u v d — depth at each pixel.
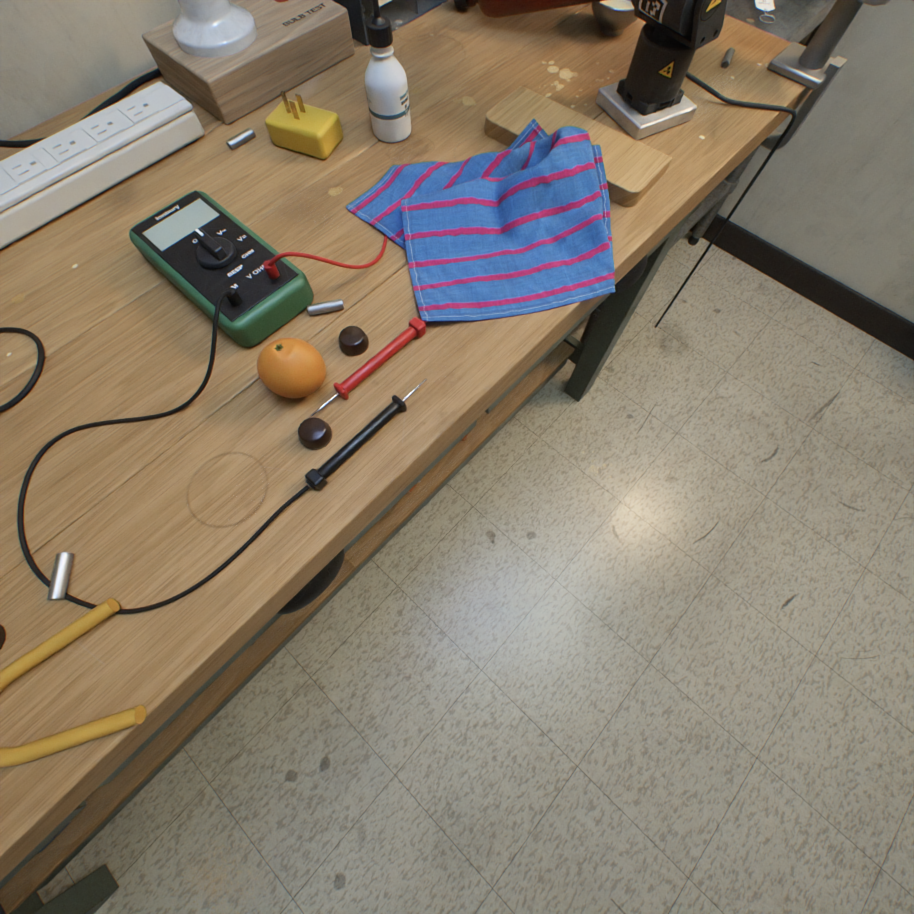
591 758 1.032
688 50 0.440
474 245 0.432
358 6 0.529
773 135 0.613
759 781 1.017
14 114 0.492
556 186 0.422
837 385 1.418
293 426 0.361
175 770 1.019
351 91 0.529
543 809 0.995
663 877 0.951
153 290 0.413
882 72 1.077
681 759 1.033
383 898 0.936
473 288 0.410
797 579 1.189
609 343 1.098
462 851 0.966
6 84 0.474
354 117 0.510
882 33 1.035
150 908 0.927
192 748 1.035
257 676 1.093
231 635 0.302
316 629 1.134
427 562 1.200
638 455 1.322
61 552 0.321
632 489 1.282
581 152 0.425
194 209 0.406
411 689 1.084
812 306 1.538
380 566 1.195
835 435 1.351
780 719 1.065
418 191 0.454
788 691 1.087
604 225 0.445
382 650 1.117
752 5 0.791
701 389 1.410
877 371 1.439
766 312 1.527
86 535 0.326
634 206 0.459
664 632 1.137
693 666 1.107
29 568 0.317
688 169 0.480
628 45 0.568
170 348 0.389
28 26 0.460
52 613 0.306
